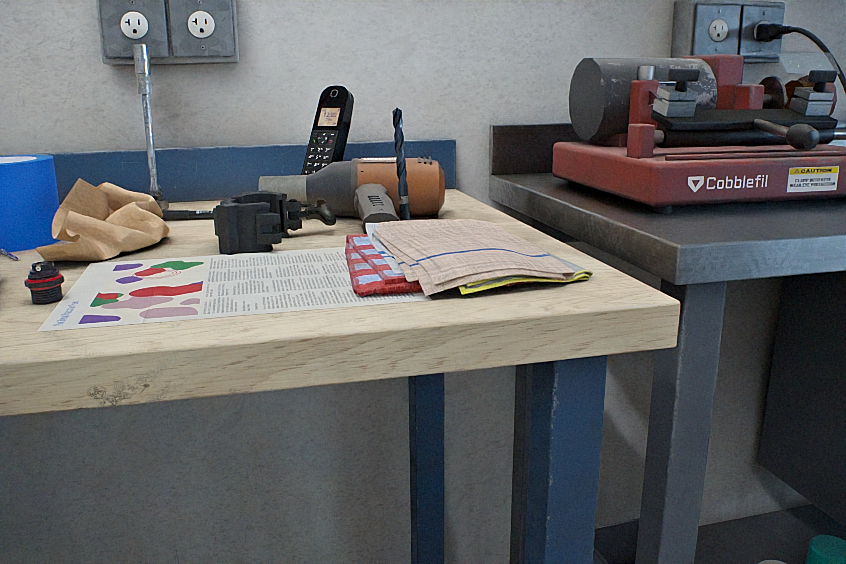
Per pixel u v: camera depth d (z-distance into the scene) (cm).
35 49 99.1
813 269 72.1
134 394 48.7
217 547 125.6
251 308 56.5
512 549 133.2
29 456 113.6
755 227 75.4
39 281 57.5
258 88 107.7
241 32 105.1
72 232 71.5
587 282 62.9
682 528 82.1
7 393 46.6
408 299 58.5
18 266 70.4
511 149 117.4
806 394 126.3
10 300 59.2
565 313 55.1
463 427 131.2
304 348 50.8
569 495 64.6
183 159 105.7
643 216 81.8
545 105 119.1
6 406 46.8
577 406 62.3
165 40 97.3
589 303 57.0
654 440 81.9
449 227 72.8
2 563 117.0
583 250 127.7
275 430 122.6
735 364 142.5
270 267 68.9
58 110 101.8
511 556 134.0
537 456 65.9
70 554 119.5
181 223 91.0
